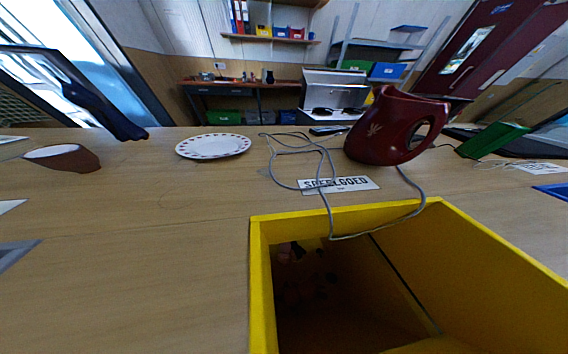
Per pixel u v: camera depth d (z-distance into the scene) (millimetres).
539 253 154
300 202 201
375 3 1787
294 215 177
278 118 2866
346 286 599
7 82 644
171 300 110
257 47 1981
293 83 2426
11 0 962
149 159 277
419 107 181
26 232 149
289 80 2378
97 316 102
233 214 179
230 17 1558
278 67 2214
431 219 225
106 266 127
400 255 290
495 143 293
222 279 123
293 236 292
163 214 175
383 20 1930
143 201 190
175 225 163
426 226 234
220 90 1910
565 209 211
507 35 1712
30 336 93
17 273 120
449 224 203
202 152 299
